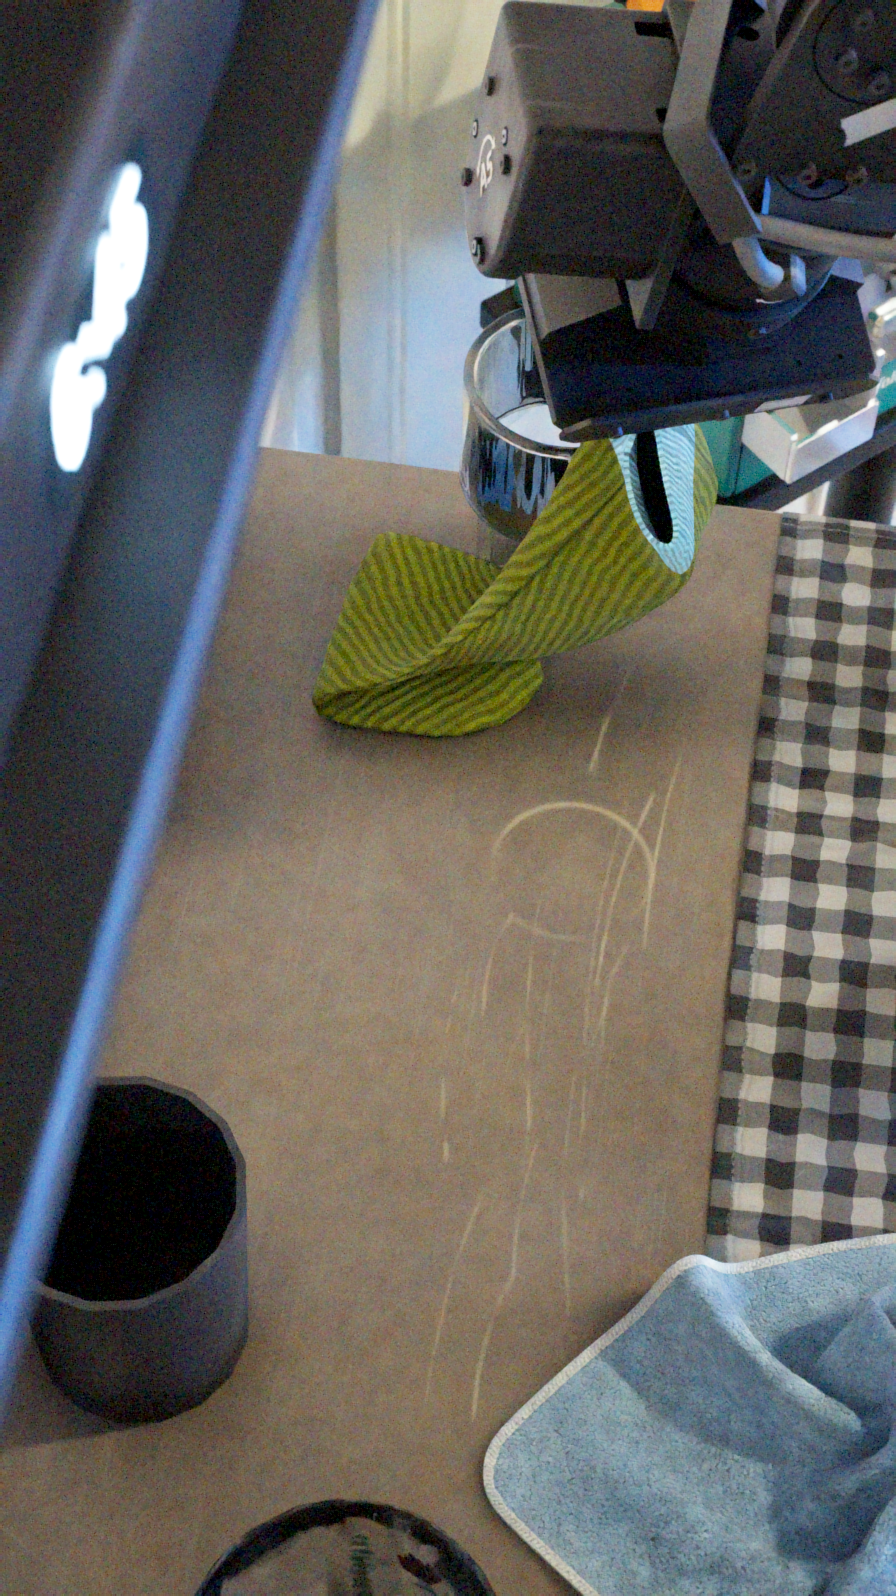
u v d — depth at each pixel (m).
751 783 0.978
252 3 0.329
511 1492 0.809
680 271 0.764
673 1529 0.794
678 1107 0.895
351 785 0.974
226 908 0.940
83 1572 0.795
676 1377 0.833
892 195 0.722
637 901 0.945
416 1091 0.897
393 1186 0.875
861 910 0.944
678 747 0.988
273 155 0.312
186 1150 0.808
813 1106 0.895
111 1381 0.790
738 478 1.270
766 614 1.028
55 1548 0.799
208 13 0.303
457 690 0.994
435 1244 0.862
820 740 0.990
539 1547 0.799
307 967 0.926
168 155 0.292
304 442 1.433
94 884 0.249
